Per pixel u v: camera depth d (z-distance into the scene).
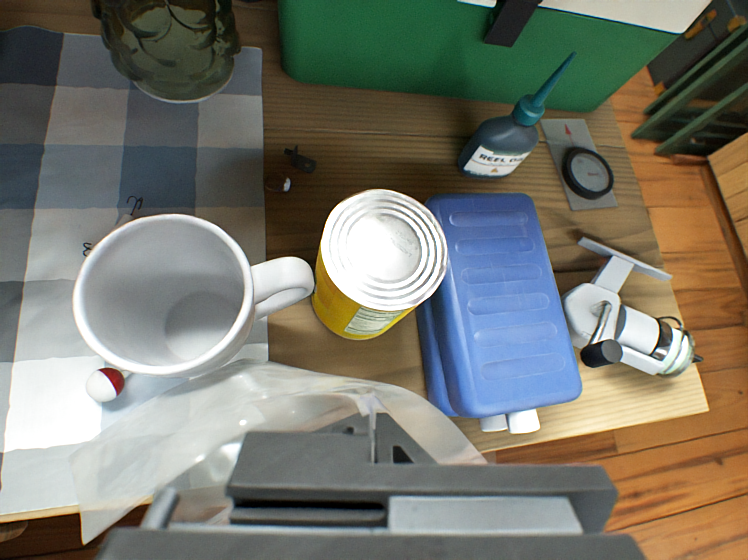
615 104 1.598
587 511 0.091
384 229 0.239
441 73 0.376
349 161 0.366
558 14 0.320
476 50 0.352
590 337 0.329
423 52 0.351
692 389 0.374
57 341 0.270
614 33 0.342
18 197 0.293
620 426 0.346
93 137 0.319
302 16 0.307
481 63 0.367
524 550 0.075
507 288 0.284
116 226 0.288
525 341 0.274
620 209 0.422
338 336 0.315
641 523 1.098
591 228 0.405
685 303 1.367
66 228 0.294
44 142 0.309
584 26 0.333
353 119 0.381
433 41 0.340
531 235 0.302
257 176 0.340
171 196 0.319
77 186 0.305
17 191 0.294
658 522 1.108
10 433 0.249
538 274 0.292
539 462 1.086
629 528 1.084
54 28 0.341
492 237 0.294
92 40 0.345
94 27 0.350
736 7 1.373
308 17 0.309
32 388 0.259
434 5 0.306
